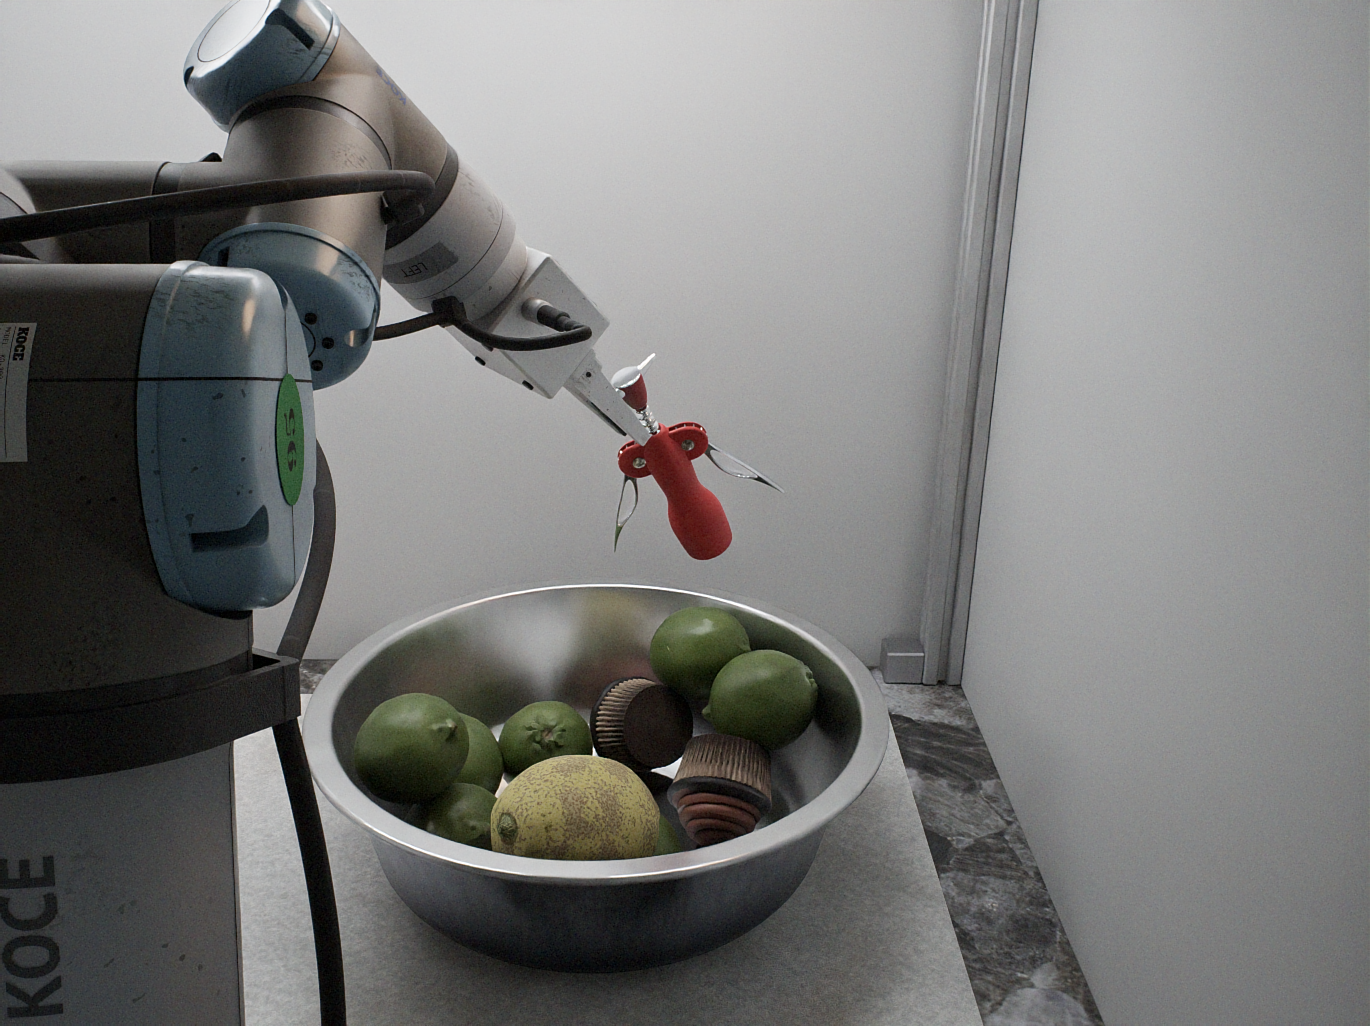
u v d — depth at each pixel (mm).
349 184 347
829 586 999
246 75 476
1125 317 655
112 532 245
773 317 919
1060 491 758
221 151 871
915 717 955
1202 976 552
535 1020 662
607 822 639
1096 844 687
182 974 269
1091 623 700
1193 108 574
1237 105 529
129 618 250
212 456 243
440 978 689
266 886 756
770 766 800
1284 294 487
